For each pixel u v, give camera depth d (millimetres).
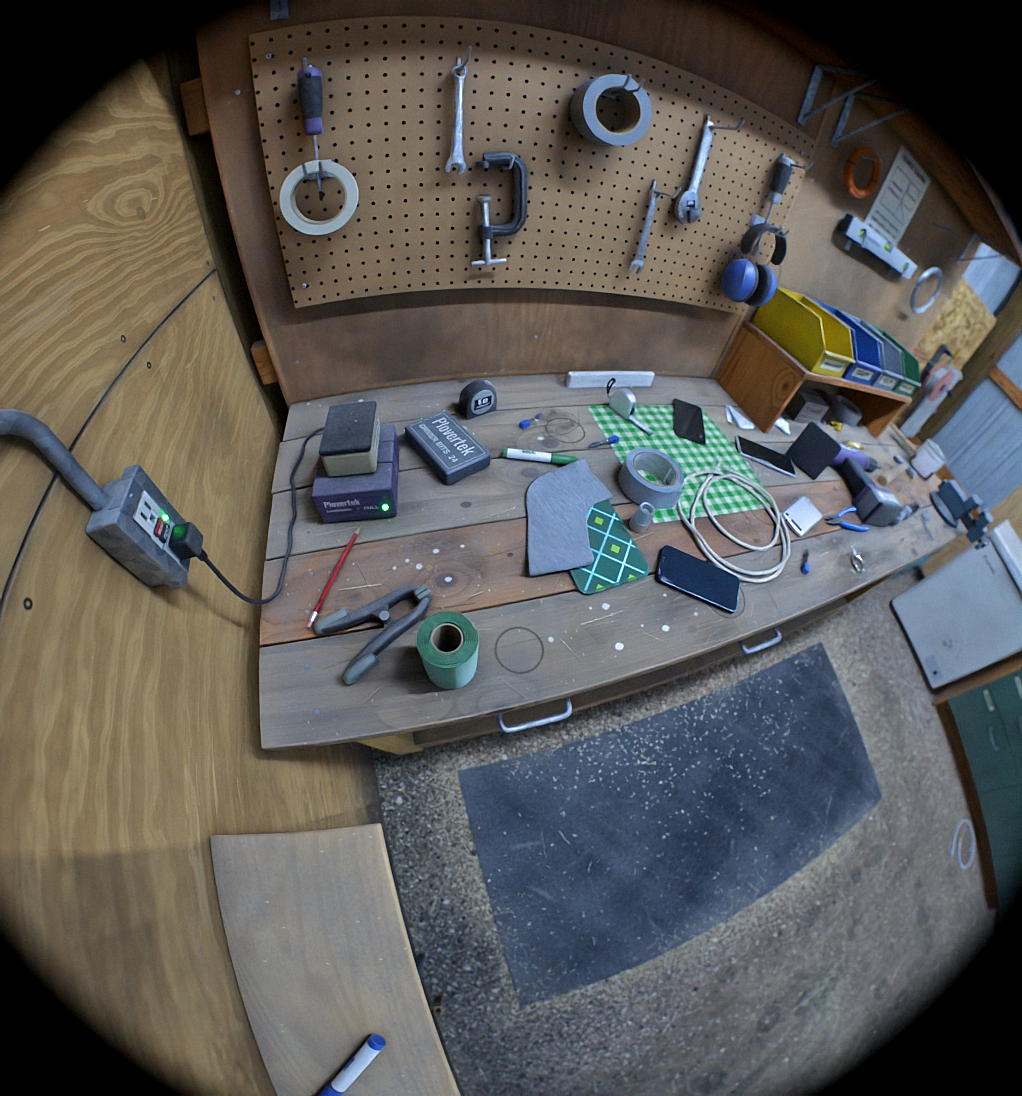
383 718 425
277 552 531
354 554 540
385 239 481
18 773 110
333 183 378
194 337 406
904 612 1531
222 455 507
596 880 991
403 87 277
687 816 1107
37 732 136
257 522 629
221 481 500
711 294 668
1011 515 1035
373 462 514
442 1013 713
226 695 420
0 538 131
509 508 606
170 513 301
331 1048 178
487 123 347
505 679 463
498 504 608
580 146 392
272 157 313
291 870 283
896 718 1289
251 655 520
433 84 282
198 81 180
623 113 341
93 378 220
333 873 288
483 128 354
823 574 593
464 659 372
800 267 619
